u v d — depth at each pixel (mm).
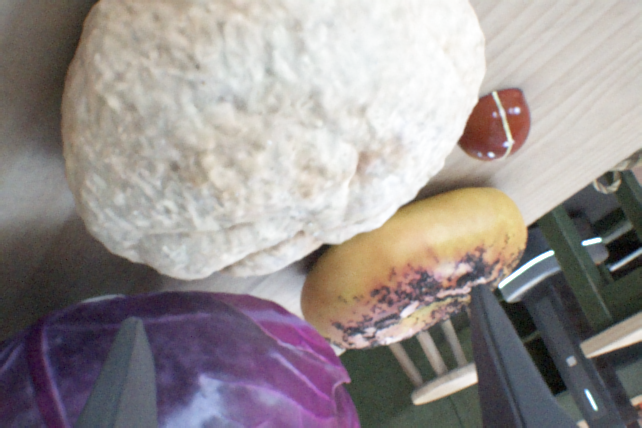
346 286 346
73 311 284
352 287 344
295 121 160
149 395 150
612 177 1889
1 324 305
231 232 182
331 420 272
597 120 361
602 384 3708
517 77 287
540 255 3842
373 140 170
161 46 155
